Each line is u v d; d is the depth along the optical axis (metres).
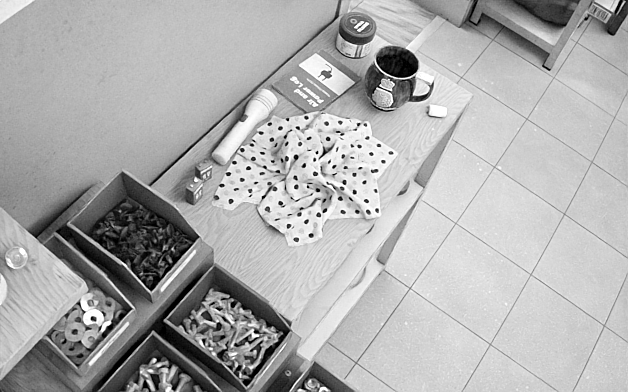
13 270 0.525
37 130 0.758
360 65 1.291
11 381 0.824
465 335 1.907
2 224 0.545
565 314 1.987
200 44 0.976
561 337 1.942
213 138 1.150
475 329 1.921
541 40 2.485
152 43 0.863
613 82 2.591
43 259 0.534
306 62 1.265
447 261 2.031
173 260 0.797
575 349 1.927
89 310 0.731
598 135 2.413
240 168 1.123
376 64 1.146
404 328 1.894
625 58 2.690
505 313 1.962
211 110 1.149
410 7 2.639
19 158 0.758
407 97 1.183
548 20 2.503
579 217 2.193
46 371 0.840
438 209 2.129
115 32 0.778
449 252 2.049
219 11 0.963
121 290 0.771
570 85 2.536
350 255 1.429
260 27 1.114
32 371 0.836
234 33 1.047
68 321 0.732
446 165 2.229
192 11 0.900
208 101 1.117
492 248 2.081
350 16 1.270
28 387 0.824
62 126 0.798
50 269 0.530
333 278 1.394
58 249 0.756
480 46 2.574
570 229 2.161
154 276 0.775
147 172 1.079
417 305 1.939
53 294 0.519
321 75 1.252
